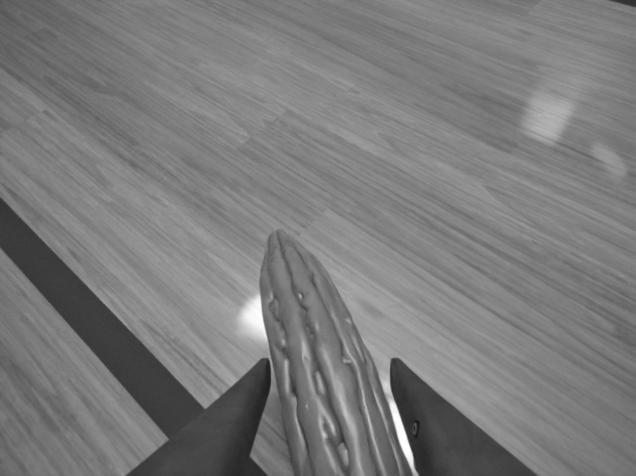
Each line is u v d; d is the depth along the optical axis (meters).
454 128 0.253
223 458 0.090
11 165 0.244
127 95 0.280
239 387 0.124
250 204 0.223
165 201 0.226
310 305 0.150
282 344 0.146
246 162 0.241
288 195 0.226
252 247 0.207
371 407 0.129
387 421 0.132
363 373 0.137
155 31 0.324
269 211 0.220
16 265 0.205
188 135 0.256
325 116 0.263
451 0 0.340
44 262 0.205
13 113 0.271
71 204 0.226
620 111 0.258
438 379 0.168
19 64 0.302
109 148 0.251
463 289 0.191
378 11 0.334
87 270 0.202
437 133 0.251
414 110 0.264
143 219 0.219
